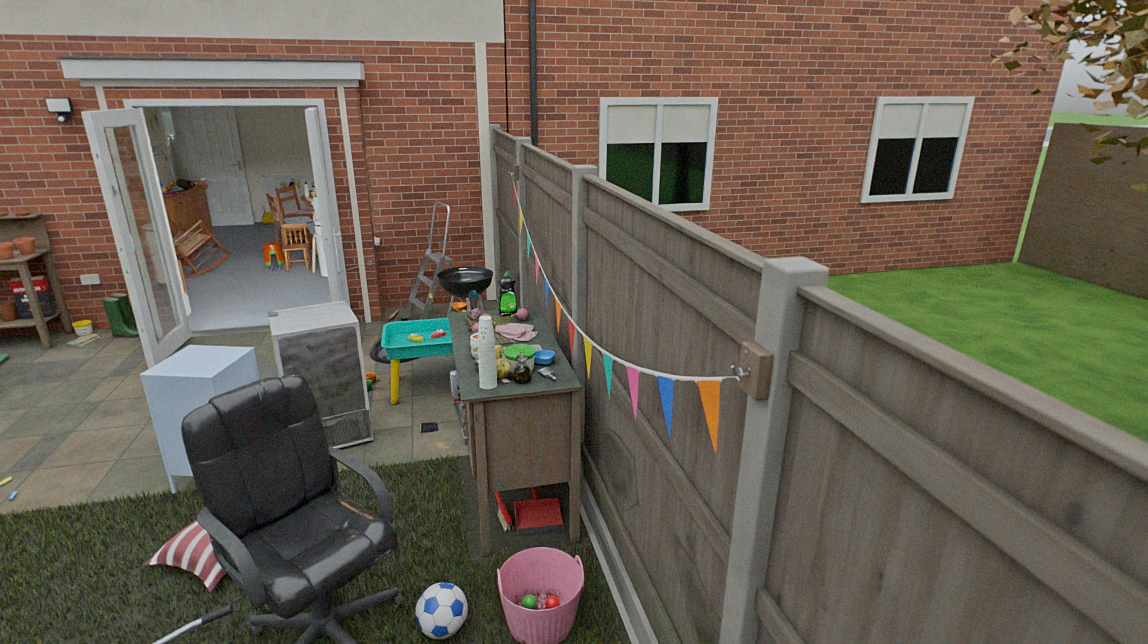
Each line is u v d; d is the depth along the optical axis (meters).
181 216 8.286
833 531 1.258
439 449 3.978
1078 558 0.749
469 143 6.163
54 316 5.627
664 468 2.124
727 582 1.645
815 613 1.344
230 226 10.298
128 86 4.996
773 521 1.485
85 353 5.397
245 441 2.422
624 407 2.524
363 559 2.348
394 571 2.911
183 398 3.288
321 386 3.774
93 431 4.179
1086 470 0.753
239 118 10.062
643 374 2.327
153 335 5.083
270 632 2.644
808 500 1.336
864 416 1.105
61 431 4.178
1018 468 0.843
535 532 3.236
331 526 2.526
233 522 2.364
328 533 2.483
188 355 3.488
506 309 3.685
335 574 2.261
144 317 4.962
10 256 5.228
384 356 5.221
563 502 3.474
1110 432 0.728
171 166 9.131
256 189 10.481
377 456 3.901
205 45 5.373
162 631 2.630
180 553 2.917
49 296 5.572
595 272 2.878
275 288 7.142
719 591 1.818
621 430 2.673
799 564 1.391
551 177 3.674
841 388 1.161
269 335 5.795
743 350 1.388
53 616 2.706
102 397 4.635
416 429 4.210
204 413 2.304
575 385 2.852
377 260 6.261
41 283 5.482
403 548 3.091
